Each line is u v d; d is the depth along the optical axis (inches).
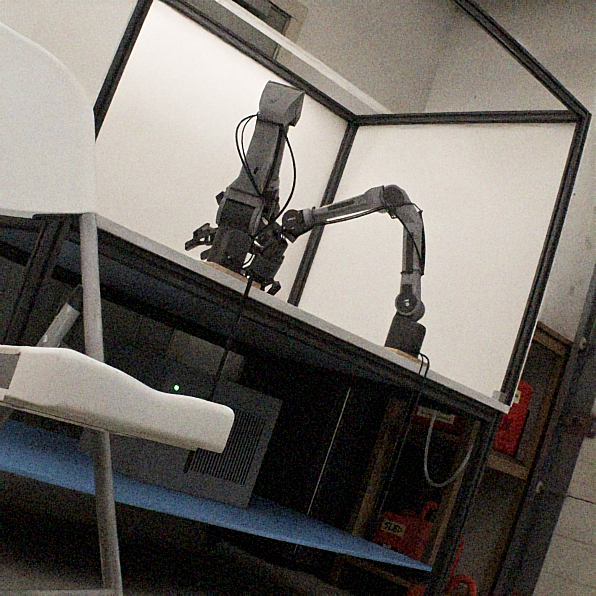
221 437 44.15
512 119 112.87
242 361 143.02
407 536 122.13
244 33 144.86
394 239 121.90
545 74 99.24
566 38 153.33
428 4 170.54
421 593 103.85
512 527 127.37
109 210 111.29
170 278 71.33
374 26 162.32
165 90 114.33
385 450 129.13
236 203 77.46
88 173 53.21
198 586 94.40
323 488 129.26
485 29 92.67
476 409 98.10
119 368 95.68
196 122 117.86
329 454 129.74
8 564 73.83
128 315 137.29
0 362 32.92
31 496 113.14
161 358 91.02
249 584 105.91
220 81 119.47
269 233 98.69
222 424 43.92
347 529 127.64
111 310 135.35
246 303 76.33
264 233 98.71
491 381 103.78
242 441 96.34
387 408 130.10
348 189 131.45
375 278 121.98
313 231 131.97
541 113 109.77
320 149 131.72
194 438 41.82
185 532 130.91
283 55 149.39
